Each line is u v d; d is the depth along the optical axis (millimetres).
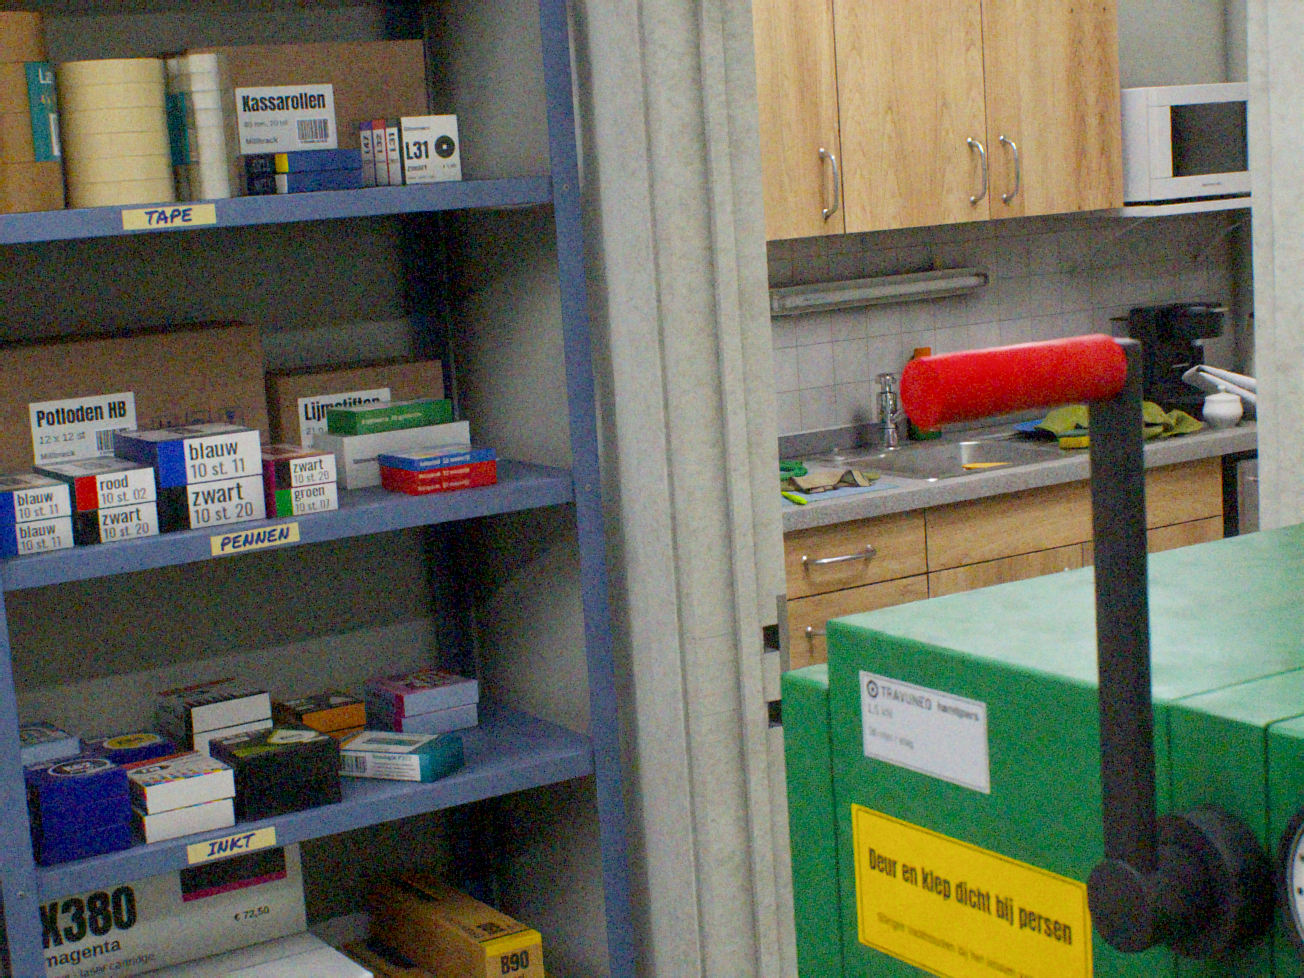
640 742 2679
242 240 2789
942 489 4529
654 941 2716
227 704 2611
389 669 2953
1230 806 1044
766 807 2589
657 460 2532
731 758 2571
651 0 2427
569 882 2886
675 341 2481
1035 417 5442
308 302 2843
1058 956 1165
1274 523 1765
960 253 5280
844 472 4564
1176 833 1042
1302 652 1149
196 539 2361
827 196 4678
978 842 1210
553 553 2800
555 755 2633
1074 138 5023
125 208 2287
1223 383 5106
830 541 4442
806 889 1360
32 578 2272
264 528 2400
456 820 3008
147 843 2387
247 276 2797
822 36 4633
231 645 2832
